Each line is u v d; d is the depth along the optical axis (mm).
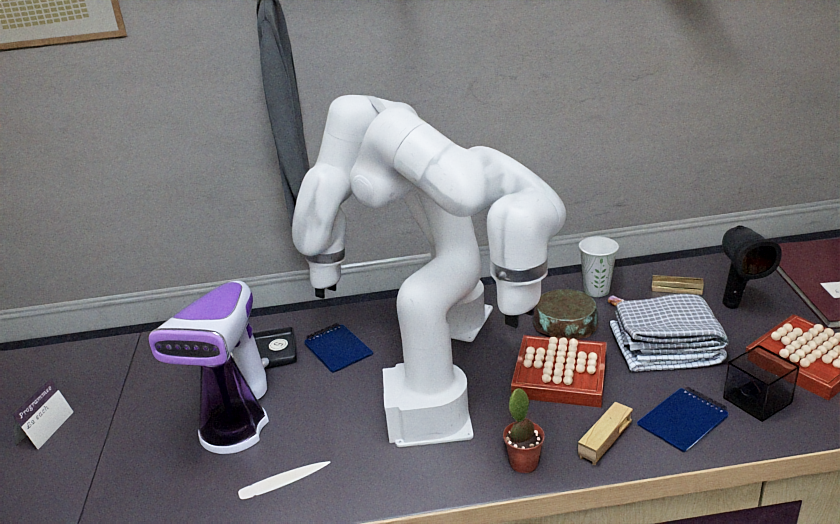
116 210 3114
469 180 999
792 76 3200
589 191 3340
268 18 2341
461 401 1249
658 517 1256
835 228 3568
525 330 1516
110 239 3171
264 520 1143
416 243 3357
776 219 3504
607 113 3177
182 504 1185
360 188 1113
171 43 2832
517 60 3023
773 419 1239
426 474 1197
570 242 3428
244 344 1329
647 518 1254
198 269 3286
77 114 2913
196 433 1328
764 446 1189
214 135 3017
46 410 1358
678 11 3009
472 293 1509
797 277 1567
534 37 2988
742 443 1199
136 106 2926
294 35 2873
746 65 3151
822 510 1299
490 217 992
